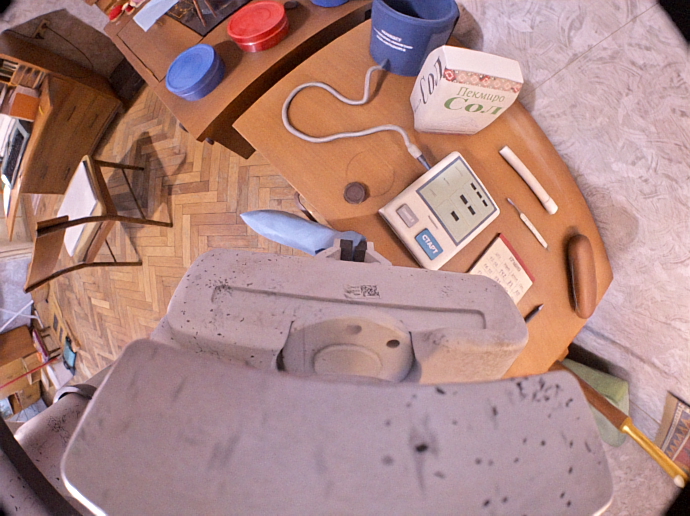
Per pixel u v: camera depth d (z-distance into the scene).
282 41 0.331
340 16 0.316
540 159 0.307
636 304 0.266
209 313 0.110
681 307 0.123
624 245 0.255
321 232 0.311
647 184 0.146
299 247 0.392
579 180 0.298
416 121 0.303
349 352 0.106
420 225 0.304
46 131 0.620
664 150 0.088
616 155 0.183
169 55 0.343
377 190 0.337
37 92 0.369
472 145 0.317
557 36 0.137
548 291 0.333
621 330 0.349
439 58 0.182
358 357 0.107
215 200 1.168
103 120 0.993
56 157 0.812
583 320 0.332
